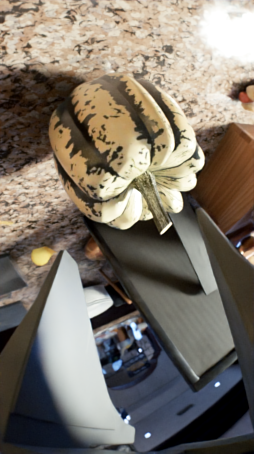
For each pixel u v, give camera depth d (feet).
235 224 1.356
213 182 1.416
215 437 10.062
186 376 0.700
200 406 16.439
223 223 1.426
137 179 0.530
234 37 0.683
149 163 0.454
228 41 0.693
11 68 0.484
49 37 0.464
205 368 0.735
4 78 0.497
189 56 0.702
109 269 2.217
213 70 0.801
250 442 0.166
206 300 0.974
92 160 0.435
